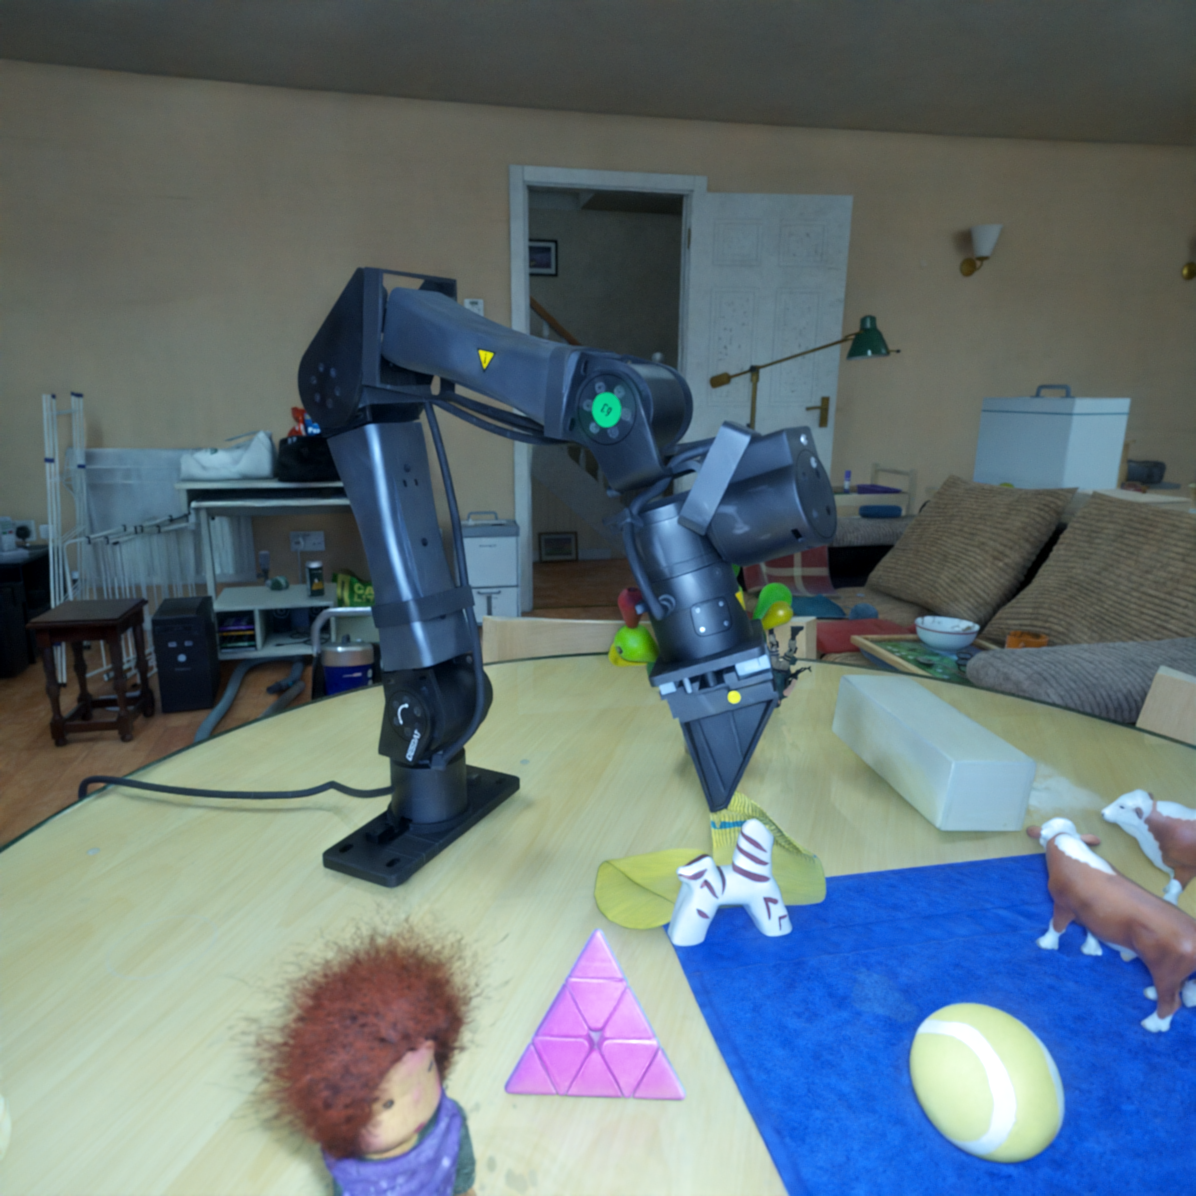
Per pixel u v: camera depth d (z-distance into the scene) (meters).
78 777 2.517
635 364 0.535
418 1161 0.336
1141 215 4.531
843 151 4.135
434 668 0.693
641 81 3.467
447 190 3.816
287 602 3.374
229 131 3.598
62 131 3.486
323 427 0.676
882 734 0.822
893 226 4.273
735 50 3.152
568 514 5.561
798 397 4.261
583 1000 0.466
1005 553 2.434
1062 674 1.439
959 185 4.292
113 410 3.754
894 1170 0.420
